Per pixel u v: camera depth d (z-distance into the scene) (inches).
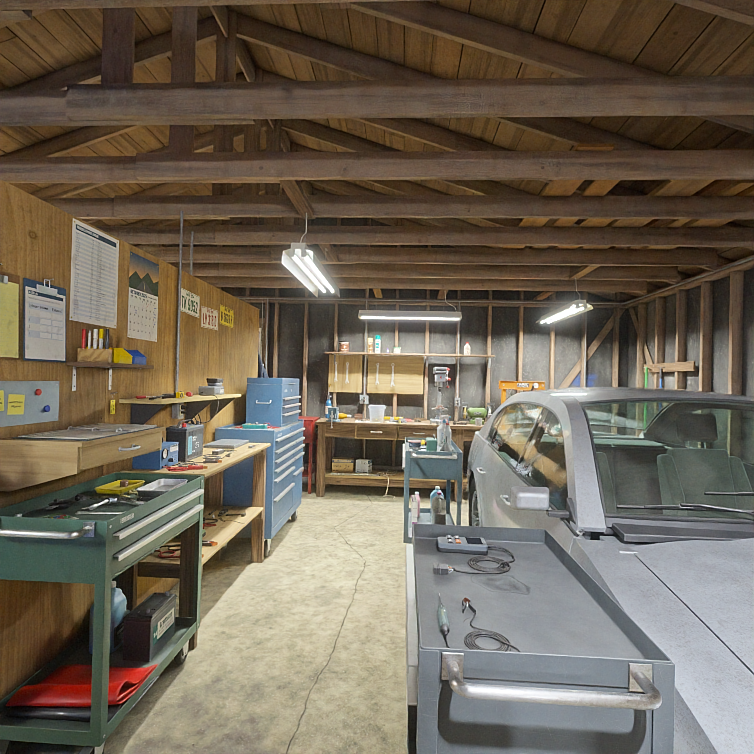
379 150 177.39
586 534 67.56
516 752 34.71
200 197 127.71
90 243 87.09
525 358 245.91
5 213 68.57
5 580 70.10
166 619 87.42
